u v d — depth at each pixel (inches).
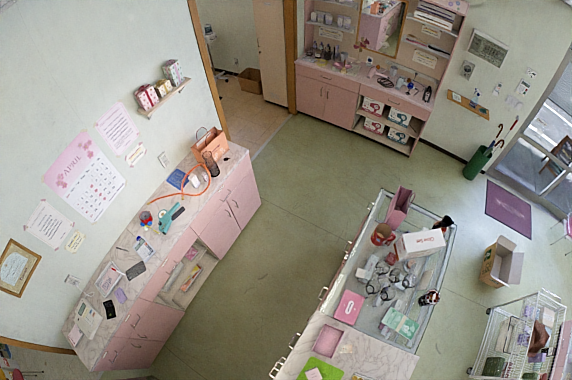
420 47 78.16
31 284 33.65
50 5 18.65
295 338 78.00
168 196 65.44
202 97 68.00
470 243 93.36
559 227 93.51
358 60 103.23
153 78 49.49
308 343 46.53
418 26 77.18
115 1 29.85
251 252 94.36
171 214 62.22
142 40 41.10
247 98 141.31
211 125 77.88
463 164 115.64
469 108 85.38
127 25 35.69
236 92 144.98
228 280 88.67
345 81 100.20
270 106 136.75
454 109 97.33
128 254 56.80
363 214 101.97
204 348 75.24
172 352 73.47
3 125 20.87
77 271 47.60
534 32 48.62
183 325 79.18
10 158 24.32
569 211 98.39
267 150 119.83
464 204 103.37
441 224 54.71
